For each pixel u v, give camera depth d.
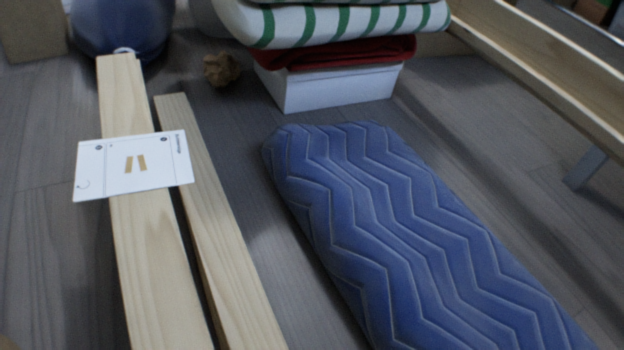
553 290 0.630
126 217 0.390
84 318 0.471
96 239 0.560
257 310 0.470
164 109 0.735
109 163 0.440
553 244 0.713
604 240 0.745
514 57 0.695
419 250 0.569
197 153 0.659
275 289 0.553
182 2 1.279
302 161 0.621
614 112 0.553
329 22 0.621
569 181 0.856
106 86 0.553
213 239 0.536
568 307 0.608
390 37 0.832
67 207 0.592
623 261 0.709
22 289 0.479
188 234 0.597
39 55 0.886
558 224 0.758
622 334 0.580
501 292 0.539
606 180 0.912
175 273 0.354
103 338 0.458
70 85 0.833
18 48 0.844
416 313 0.457
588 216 0.793
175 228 0.391
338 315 0.540
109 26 0.799
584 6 2.268
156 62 0.960
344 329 0.526
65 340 0.445
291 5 0.596
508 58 0.692
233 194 0.674
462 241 0.602
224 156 0.742
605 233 0.762
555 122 1.086
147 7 0.862
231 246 0.532
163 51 1.007
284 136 0.669
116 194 0.408
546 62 0.644
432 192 0.681
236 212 0.646
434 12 0.734
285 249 0.607
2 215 0.555
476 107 1.059
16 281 0.485
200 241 0.530
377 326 0.477
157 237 0.379
